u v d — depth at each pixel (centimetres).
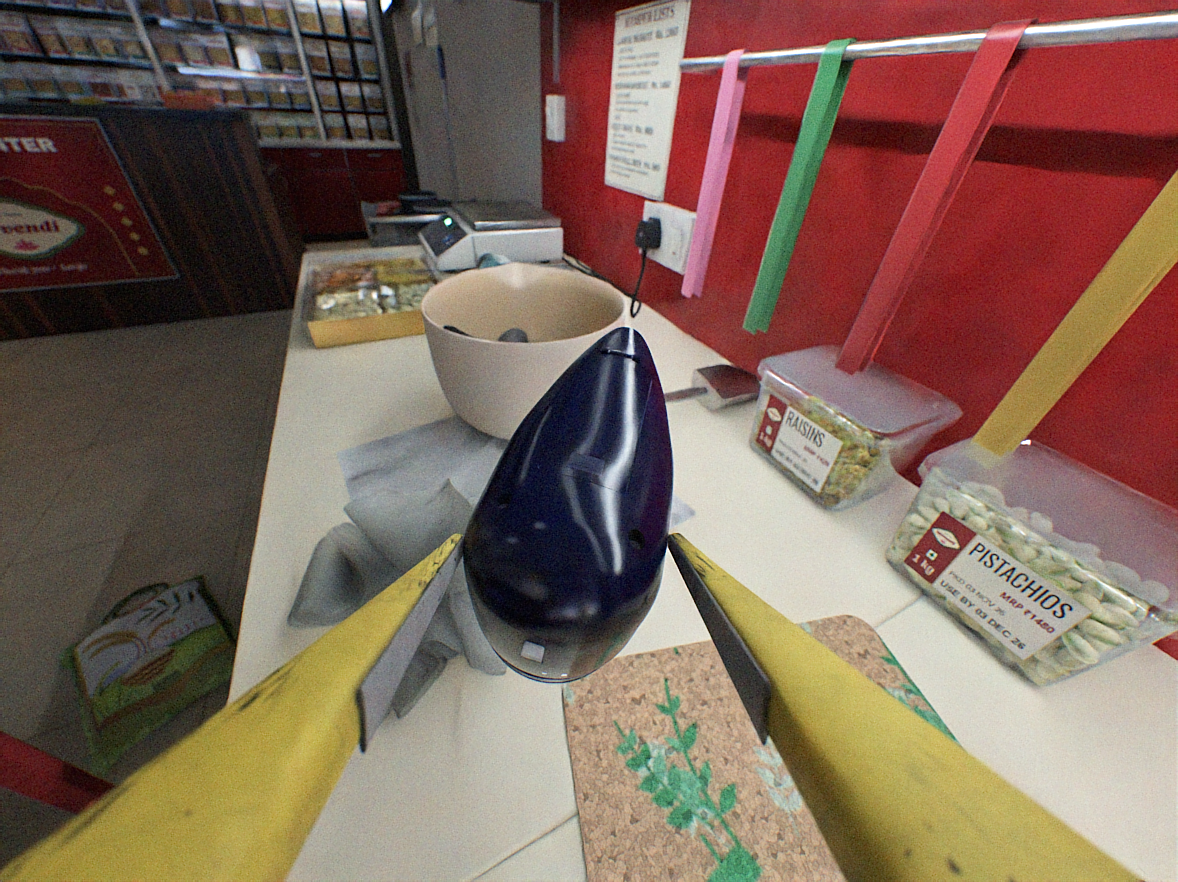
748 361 63.1
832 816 5.8
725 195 60.1
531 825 22.8
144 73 208.9
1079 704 28.8
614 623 12.5
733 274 62.0
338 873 21.1
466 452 46.7
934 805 5.3
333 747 6.7
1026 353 35.2
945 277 39.0
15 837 82.1
